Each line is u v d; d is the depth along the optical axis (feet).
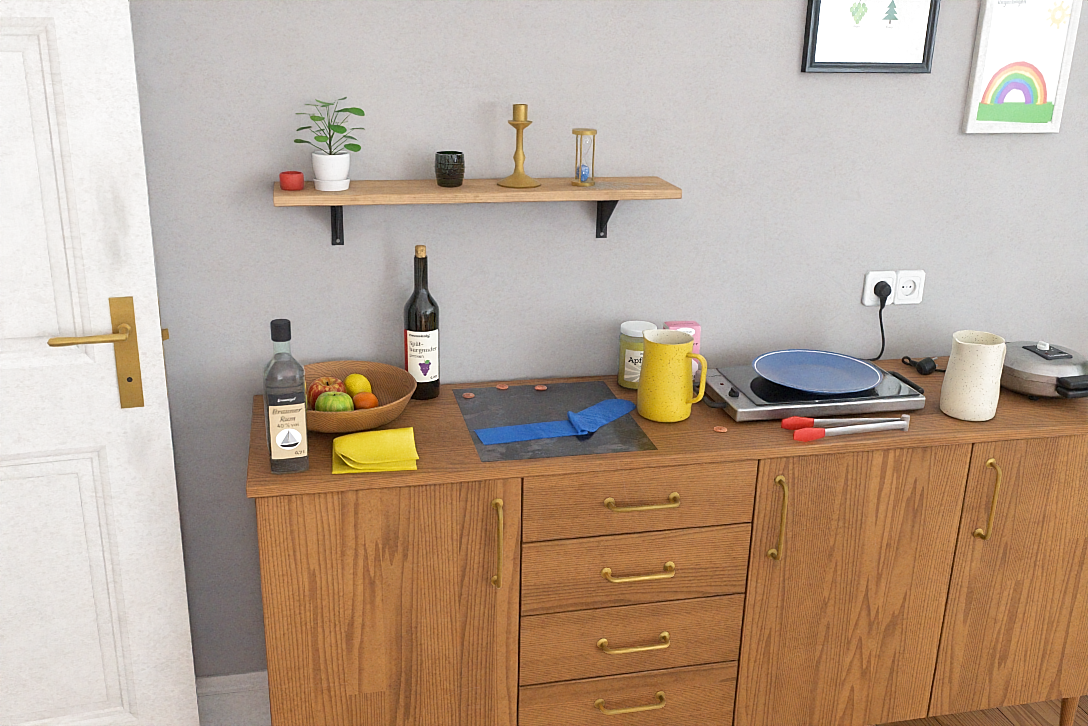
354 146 6.538
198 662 7.937
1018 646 7.694
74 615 6.746
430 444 6.559
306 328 7.295
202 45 6.570
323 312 7.285
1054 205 8.307
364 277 7.270
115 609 6.822
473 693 6.771
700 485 6.648
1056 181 8.241
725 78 7.383
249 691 8.054
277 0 6.582
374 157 7.023
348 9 6.691
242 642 7.965
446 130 7.071
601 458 6.424
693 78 7.332
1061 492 7.315
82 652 6.842
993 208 8.194
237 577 7.784
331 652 6.444
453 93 7.003
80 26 5.681
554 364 7.797
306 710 6.537
